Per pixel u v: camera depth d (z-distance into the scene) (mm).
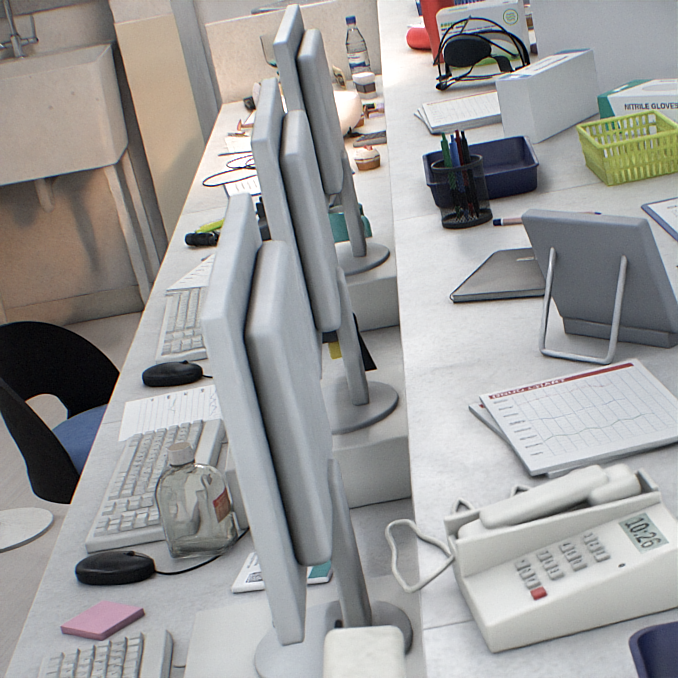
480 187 3012
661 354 2242
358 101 5115
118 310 7026
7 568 4874
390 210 4285
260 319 1739
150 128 6582
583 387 2145
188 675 2029
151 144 6604
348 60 5856
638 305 2255
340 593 1965
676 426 1981
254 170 4981
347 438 2639
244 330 1748
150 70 6506
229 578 2492
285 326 1781
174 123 6581
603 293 2288
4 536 5034
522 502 1686
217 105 7259
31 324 3940
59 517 5155
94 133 6255
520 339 2391
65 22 6626
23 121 6219
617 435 1986
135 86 6523
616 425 2014
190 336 3525
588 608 1597
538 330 2413
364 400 2713
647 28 3667
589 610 1597
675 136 3043
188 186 6670
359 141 5027
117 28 6444
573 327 2364
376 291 3403
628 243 2193
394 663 1154
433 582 1753
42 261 6949
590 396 2113
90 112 6223
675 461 1924
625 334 2299
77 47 6611
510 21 4311
